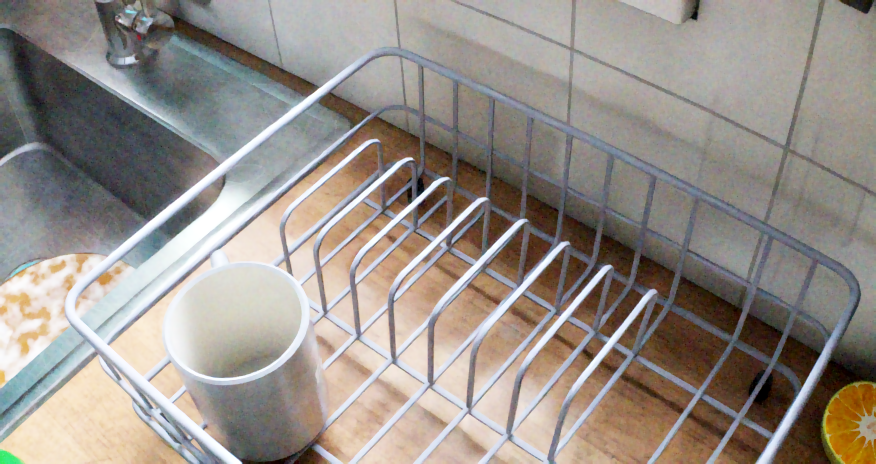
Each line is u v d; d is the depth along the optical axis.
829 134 0.457
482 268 0.610
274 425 0.489
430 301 0.624
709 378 0.537
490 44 0.604
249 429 0.487
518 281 0.592
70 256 0.882
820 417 0.536
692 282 0.615
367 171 0.712
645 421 0.548
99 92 0.831
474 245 0.654
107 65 0.837
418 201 0.551
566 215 0.667
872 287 0.498
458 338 0.602
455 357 0.564
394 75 0.700
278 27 0.767
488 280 0.632
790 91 0.459
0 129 1.002
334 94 0.776
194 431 0.423
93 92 0.842
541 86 0.597
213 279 0.504
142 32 0.768
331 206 0.690
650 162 0.571
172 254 0.666
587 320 0.603
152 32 0.770
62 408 0.582
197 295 0.502
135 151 0.849
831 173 0.472
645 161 0.574
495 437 0.550
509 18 0.575
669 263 0.620
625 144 0.577
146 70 0.824
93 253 0.881
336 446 0.553
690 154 0.542
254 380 0.452
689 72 0.502
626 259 0.635
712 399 0.531
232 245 0.671
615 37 0.524
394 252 0.655
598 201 0.631
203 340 0.523
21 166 1.011
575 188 0.640
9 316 0.843
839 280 0.516
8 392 0.590
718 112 0.506
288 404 0.483
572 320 0.579
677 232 0.595
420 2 0.624
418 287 0.632
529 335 0.571
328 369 0.592
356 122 0.752
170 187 0.839
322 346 0.605
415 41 0.656
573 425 0.551
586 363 0.581
